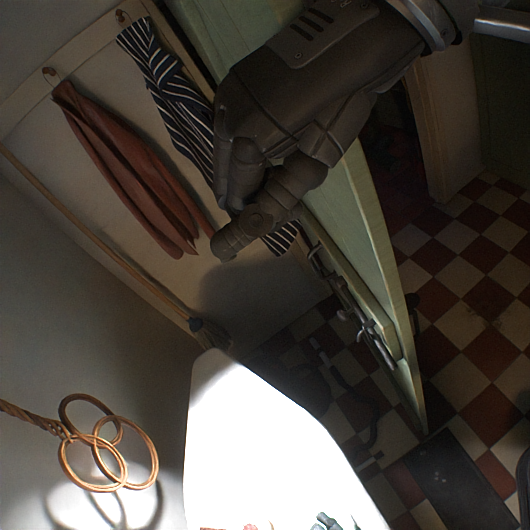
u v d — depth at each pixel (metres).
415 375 0.564
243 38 0.247
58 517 0.366
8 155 0.724
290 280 1.639
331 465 0.490
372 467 1.143
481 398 1.096
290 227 1.204
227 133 0.113
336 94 0.099
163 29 0.783
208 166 1.039
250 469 0.548
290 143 0.111
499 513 0.786
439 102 1.353
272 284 1.602
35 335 0.613
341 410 1.375
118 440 0.557
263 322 1.738
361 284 0.491
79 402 0.613
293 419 0.580
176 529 0.571
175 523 0.584
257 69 0.108
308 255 0.624
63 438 0.441
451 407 1.140
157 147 1.012
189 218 1.095
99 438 0.513
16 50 0.631
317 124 0.105
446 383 1.213
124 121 0.888
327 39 0.091
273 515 0.469
